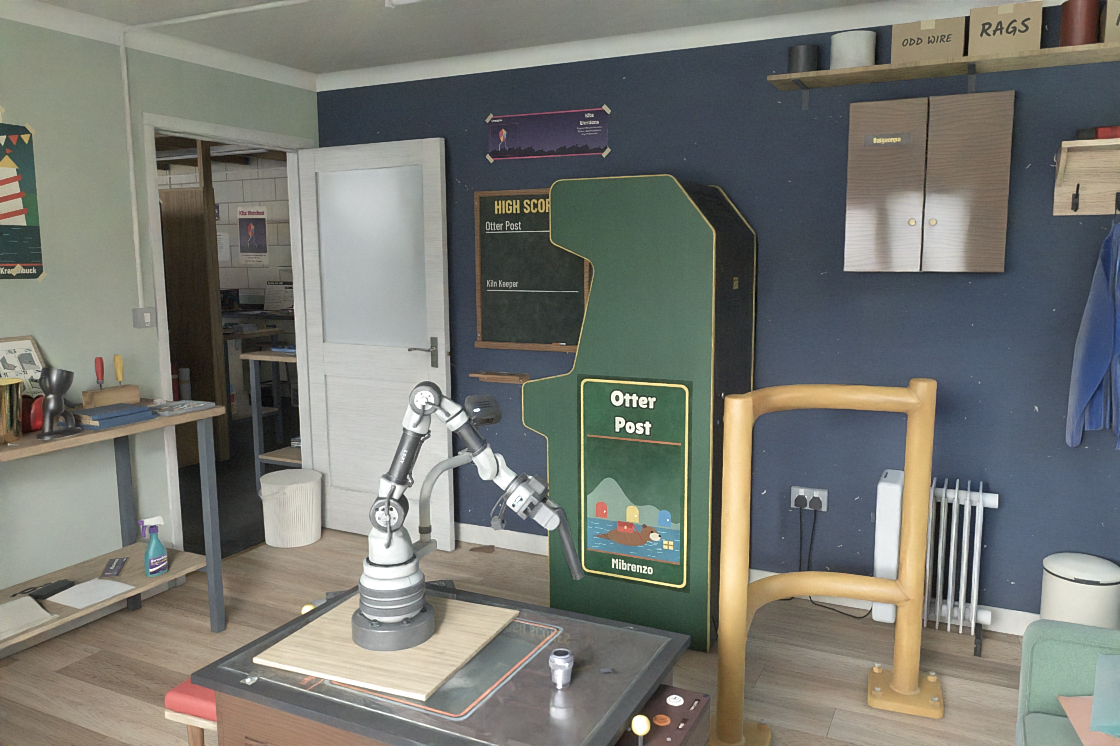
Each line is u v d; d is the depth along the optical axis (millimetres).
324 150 4294
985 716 2713
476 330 4216
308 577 3922
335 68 4236
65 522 3355
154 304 3664
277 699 1617
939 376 3302
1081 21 2814
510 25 3459
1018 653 3134
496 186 4065
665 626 3215
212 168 8959
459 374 4293
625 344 3145
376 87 4301
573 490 3319
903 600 2761
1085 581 2893
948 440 3316
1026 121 3068
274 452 5159
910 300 3315
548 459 3352
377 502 1782
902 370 3359
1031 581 3248
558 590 3406
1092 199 2994
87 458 3425
